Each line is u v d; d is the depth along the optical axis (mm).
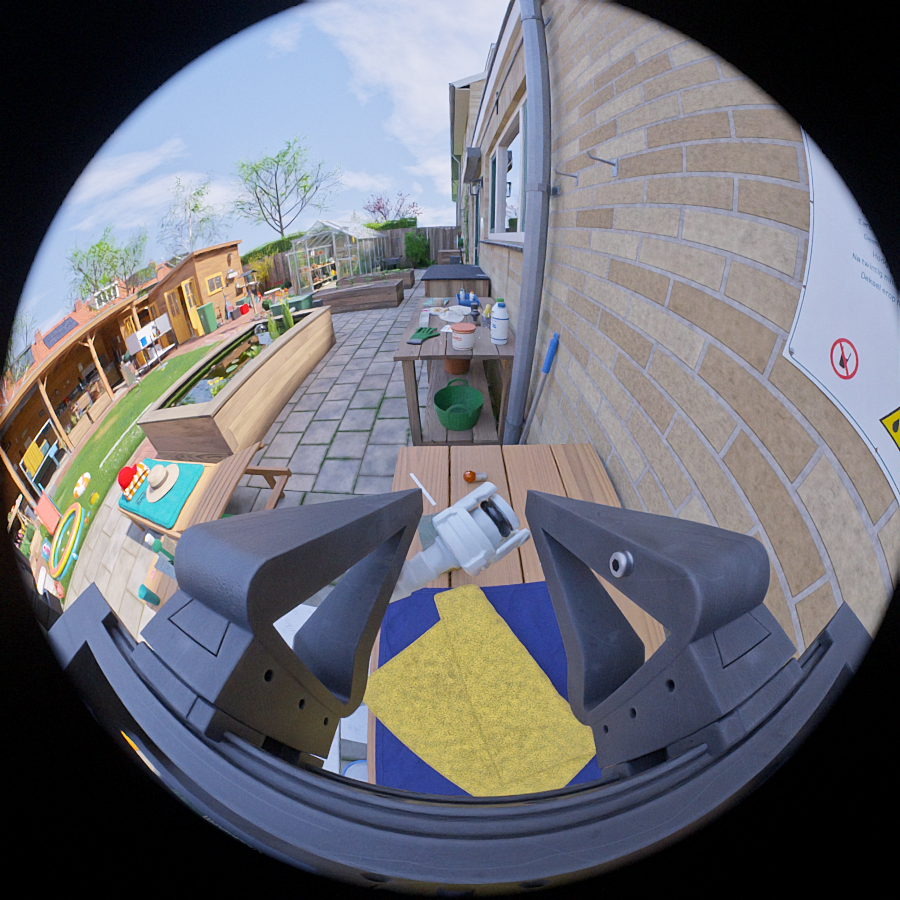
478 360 2346
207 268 4951
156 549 576
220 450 1541
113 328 3228
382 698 230
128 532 997
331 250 8899
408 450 588
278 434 1998
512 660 268
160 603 503
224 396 1460
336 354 3163
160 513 934
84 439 1861
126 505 890
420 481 524
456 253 8076
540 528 80
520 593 357
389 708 220
